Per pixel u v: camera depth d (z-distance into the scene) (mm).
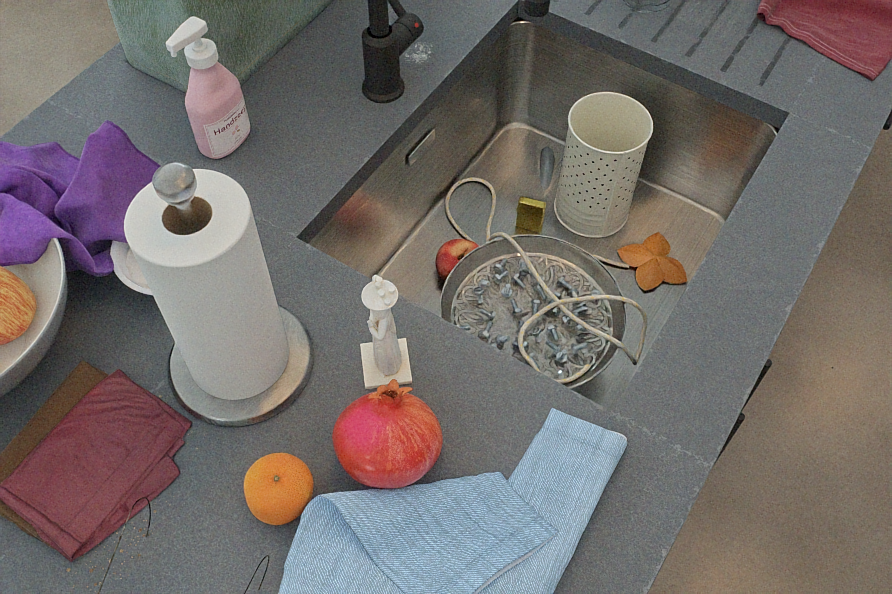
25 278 920
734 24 1203
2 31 2529
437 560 773
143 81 1126
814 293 2061
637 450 855
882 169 2279
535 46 1273
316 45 1167
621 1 1225
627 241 1271
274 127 1084
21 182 919
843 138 1088
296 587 756
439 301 1091
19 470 811
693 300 952
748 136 1176
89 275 959
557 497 814
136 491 819
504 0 1222
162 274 691
